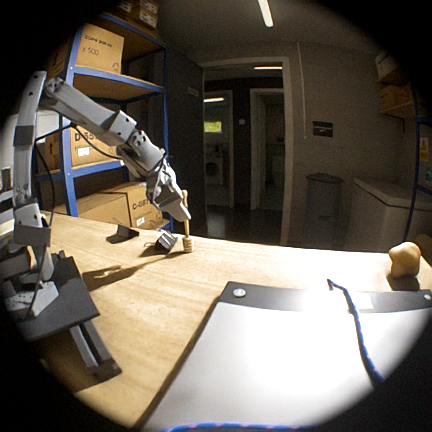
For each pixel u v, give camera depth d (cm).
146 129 155.2
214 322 18.6
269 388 11.1
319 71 158.0
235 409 9.5
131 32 73.3
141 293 25.8
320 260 32.8
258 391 10.9
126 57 105.1
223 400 10.3
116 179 131.8
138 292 25.9
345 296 20.8
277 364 13.3
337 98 162.1
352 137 169.9
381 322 14.8
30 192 14.3
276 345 15.3
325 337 15.2
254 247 38.8
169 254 36.6
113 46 65.5
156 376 13.9
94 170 72.7
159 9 96.4
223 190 518.8
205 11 108.1
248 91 306.5
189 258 35.3
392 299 18.0
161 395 11.9
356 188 171.4
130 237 42.3
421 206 92.6
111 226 49.6
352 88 152.1
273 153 575.3
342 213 196.4
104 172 120.0
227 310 20.3
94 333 14.6
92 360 11.6
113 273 29.8
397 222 103.1
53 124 75.1
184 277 29.9
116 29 65.4
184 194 34.3
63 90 14.2
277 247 38.4
